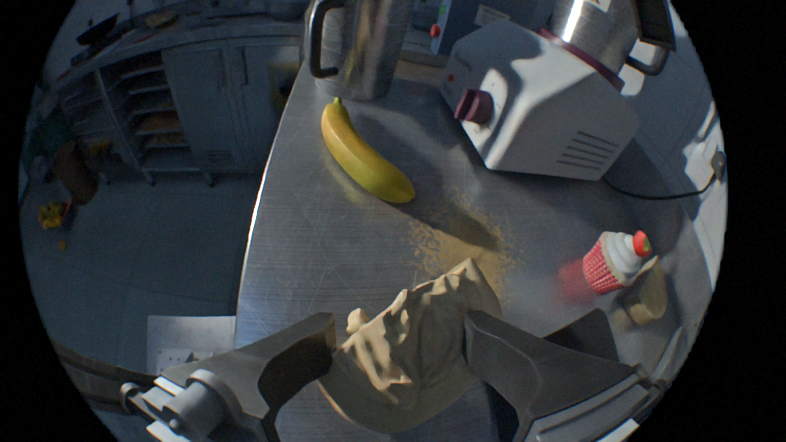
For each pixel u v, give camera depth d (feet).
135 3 2.351
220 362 0.207
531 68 0.688
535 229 0.750
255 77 2.619
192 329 1.363
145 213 3.414
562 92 0.592
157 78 3.083
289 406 0.347
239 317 0.446
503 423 0.337
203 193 3.979
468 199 0.791
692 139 0.518
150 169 3.451
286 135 0.865
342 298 0.521
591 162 0.858
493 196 0.823
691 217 0.552
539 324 0.521
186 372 0.170
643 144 0.932
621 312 0.543
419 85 1.368
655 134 0.823
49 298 1.398
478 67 0.883
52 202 2.213
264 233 0.594
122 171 3.251
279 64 2.550
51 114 2.033
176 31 2.059
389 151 0.890
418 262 0.611
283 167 0.756
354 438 0.322
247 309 0.462
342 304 0.511
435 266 0.609
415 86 1.346
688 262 0.497
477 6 1.319
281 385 0.241
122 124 2.700
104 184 3.527
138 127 3.107
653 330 0.470
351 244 0.617
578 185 1.002
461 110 0.861
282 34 2.239
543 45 0.695
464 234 0.687
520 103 0.670
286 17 2.276
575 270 0.653
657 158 0.827
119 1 2.090
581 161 0.847
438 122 1.098
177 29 2.143
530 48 0.730
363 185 0.718
